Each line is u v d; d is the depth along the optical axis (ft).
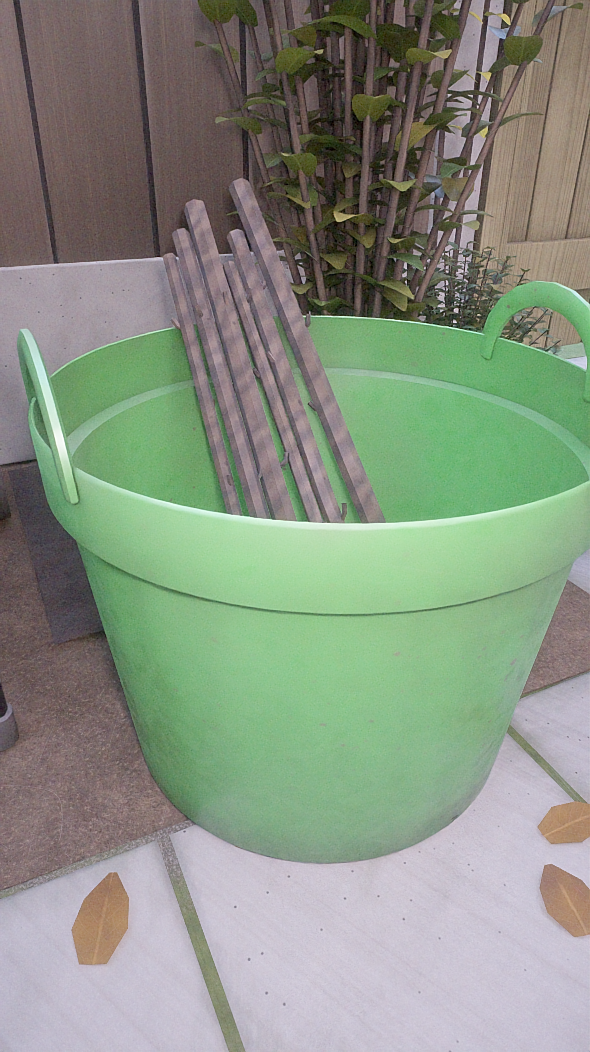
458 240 3.809
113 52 2.905
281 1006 1.370
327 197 2.457
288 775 1.425
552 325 4.758
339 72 2.257
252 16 2.377
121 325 3.408
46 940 1.483
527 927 1.513
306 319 2.032
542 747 1.951
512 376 1.924
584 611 2.508
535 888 1.591
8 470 3.455
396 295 2.428
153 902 1.558
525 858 1.655
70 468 1.163
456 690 1.334
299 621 1.164
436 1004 1.378
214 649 1.257
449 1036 1.330
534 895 1.576
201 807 1.626
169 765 1.625
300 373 2.158
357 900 1.559
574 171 4.263
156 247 3.346
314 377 1.985
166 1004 1.379
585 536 1.236
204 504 2.196
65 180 3.042
